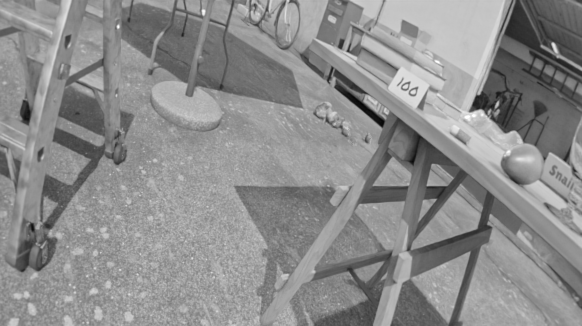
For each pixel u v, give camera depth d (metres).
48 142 0.812
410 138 0.652
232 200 1.557
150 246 1.114
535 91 8.739
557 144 8.210
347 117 3.785
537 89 8.694
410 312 1.447
